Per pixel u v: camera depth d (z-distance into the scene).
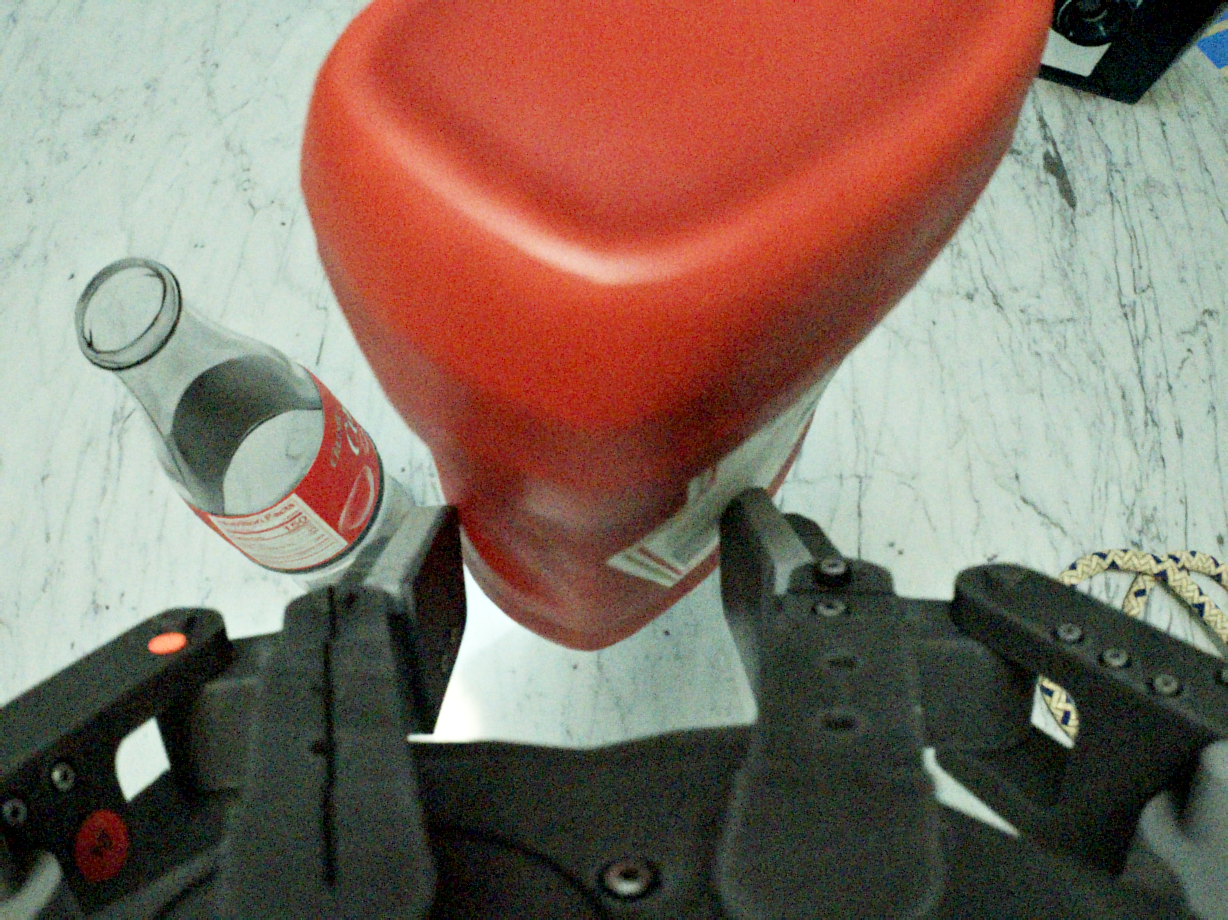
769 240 0.052
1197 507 0.374
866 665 0.064
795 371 0.066
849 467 0.371
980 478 0.373
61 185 0.402
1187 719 0.057
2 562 0.334
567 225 0.052
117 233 0.392
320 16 0.446
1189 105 0.473
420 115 0.055
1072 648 0.072
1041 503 0.370
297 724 0.059
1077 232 0.424
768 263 0.053
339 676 0.067
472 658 0.336
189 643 0.084
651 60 0.059
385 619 0.089
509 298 0.053
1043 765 0.083
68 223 0.394
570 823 0.056
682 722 0.332
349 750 0.056
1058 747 0.086
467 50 0.059
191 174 0.405
